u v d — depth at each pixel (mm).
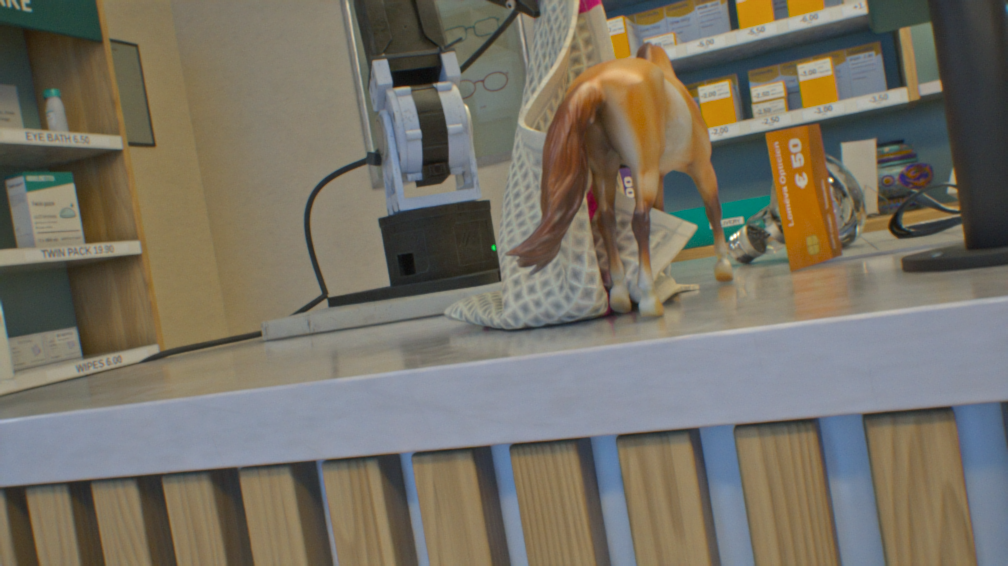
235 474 461
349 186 2791
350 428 404
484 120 2608
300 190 2855
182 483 451
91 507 492
